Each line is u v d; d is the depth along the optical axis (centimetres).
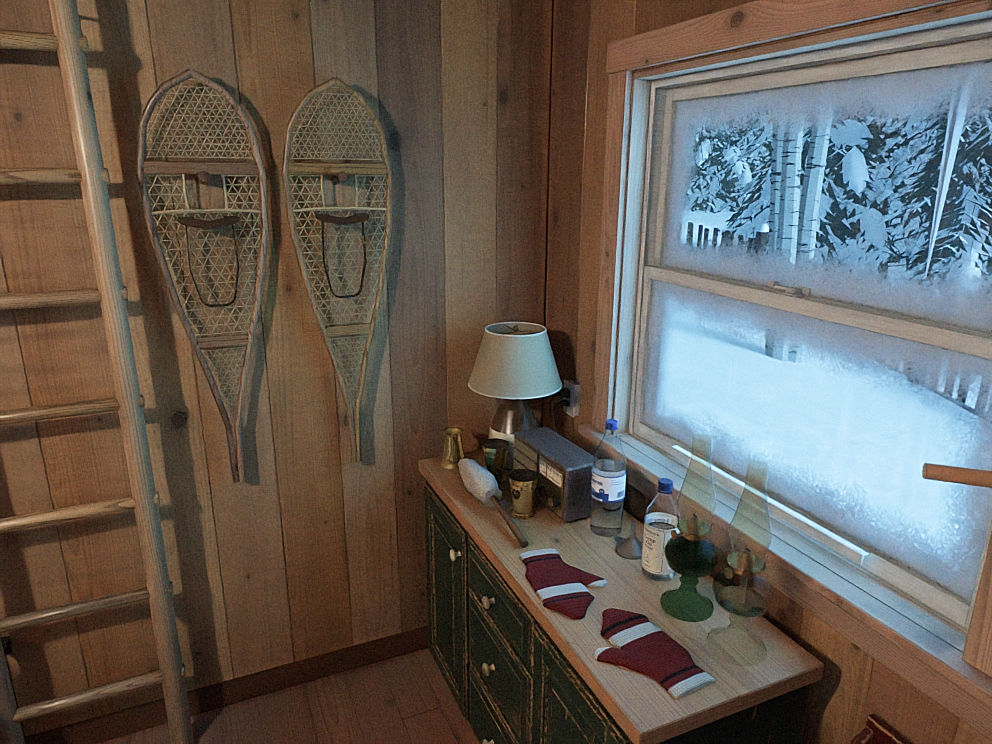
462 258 224.9
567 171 217.9
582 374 223.9
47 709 194.9
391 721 227.3
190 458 206.6
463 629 205.3
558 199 225.1
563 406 233.0
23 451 188.1
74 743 215.7
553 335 239.1
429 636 241.8
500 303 234.9
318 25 189.4
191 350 198.6
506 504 199.2
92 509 185.4
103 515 200.9
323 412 219.6
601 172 200.4
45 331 182.5
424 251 218.9
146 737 221.1
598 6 192.5
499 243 228.8
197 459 207.5
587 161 206.6
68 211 177.5
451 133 212.4
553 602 152.7
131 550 206.9
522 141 222.5
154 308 191.6
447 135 212.0
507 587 171.1
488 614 186.7
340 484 228.8
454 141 213.4
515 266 233.5
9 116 167.5
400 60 200.5
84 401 178.7
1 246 173.8
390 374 225.8
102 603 193.2
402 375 227.3
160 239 187.6
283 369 210.7
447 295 226.2
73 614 190.8
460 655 210.5
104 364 190.3
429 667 251.6
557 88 217.7
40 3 164.3
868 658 135.2
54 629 204.0
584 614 149.8
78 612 191.0
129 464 185.9
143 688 220.0
